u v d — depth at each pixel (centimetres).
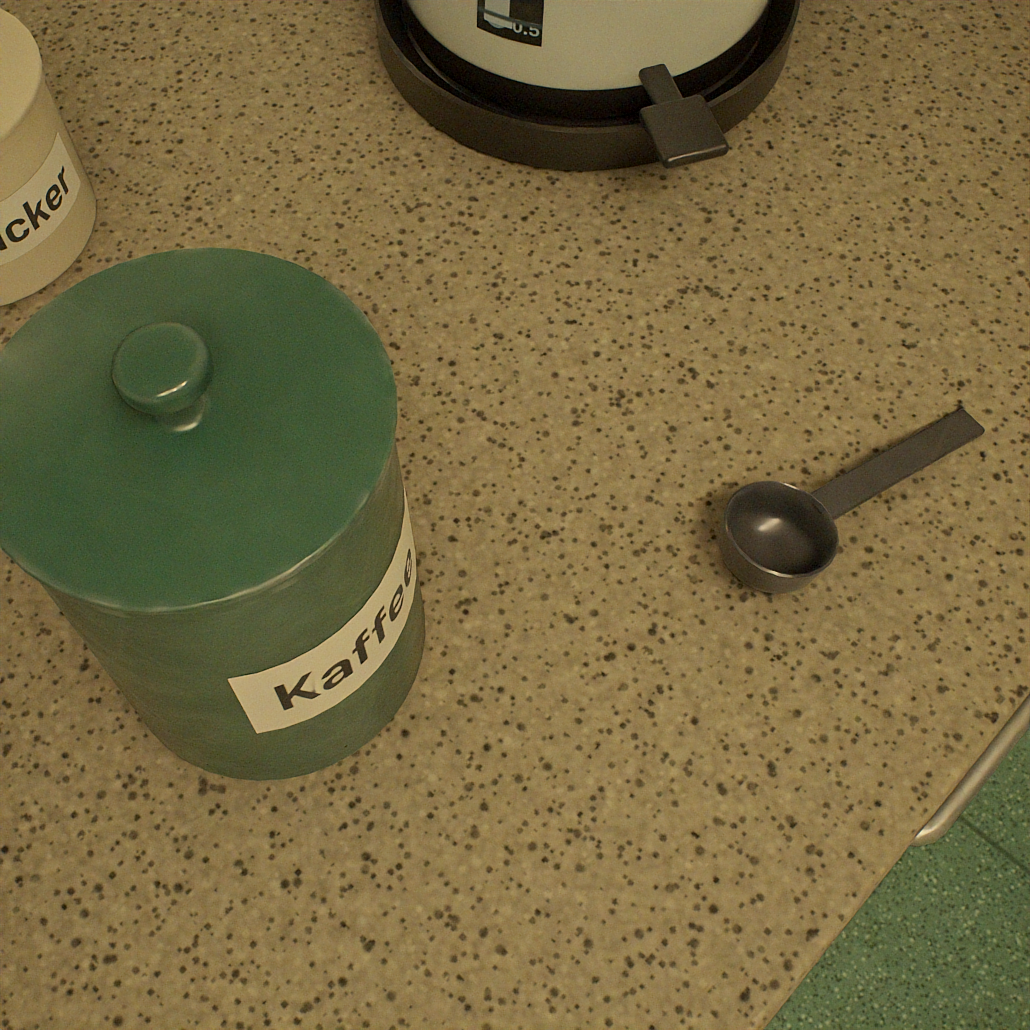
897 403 44.0
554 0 44.4
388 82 52.7
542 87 47.6
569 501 42.6
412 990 35.2
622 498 42.6
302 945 35.9
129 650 29.6
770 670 39.4
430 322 46.5
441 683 39.6
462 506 42.7
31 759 38.9
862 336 45.4
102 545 27.1
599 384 44.9
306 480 27.7
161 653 29.2
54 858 37.4
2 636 41.0
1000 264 46.8
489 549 41.8
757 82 49.3
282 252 48.4
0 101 42.4
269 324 29.8
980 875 124.3
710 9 45.8
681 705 38.9
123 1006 35.3
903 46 52.5
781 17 50.8
